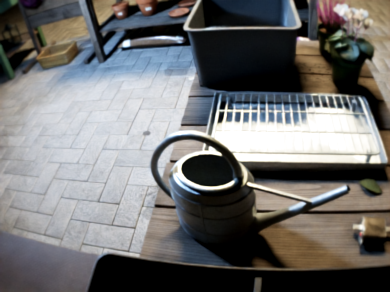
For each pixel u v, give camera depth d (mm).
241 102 834
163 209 624
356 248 494
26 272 287
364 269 198
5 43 2594
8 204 1369
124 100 1861
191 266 226
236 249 539
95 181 1415
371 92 806
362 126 709
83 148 1601
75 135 1688
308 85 861
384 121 714
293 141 651
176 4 2319
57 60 2380
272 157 680
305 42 1058
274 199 604
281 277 220
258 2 948
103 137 1635
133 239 1166
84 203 1325
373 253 478
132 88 1955
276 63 802
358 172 612
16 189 1441
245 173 469
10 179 1510
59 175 1473
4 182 1493
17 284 276
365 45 734
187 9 2122
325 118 747
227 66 837
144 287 266
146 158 1477
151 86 1930
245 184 457
